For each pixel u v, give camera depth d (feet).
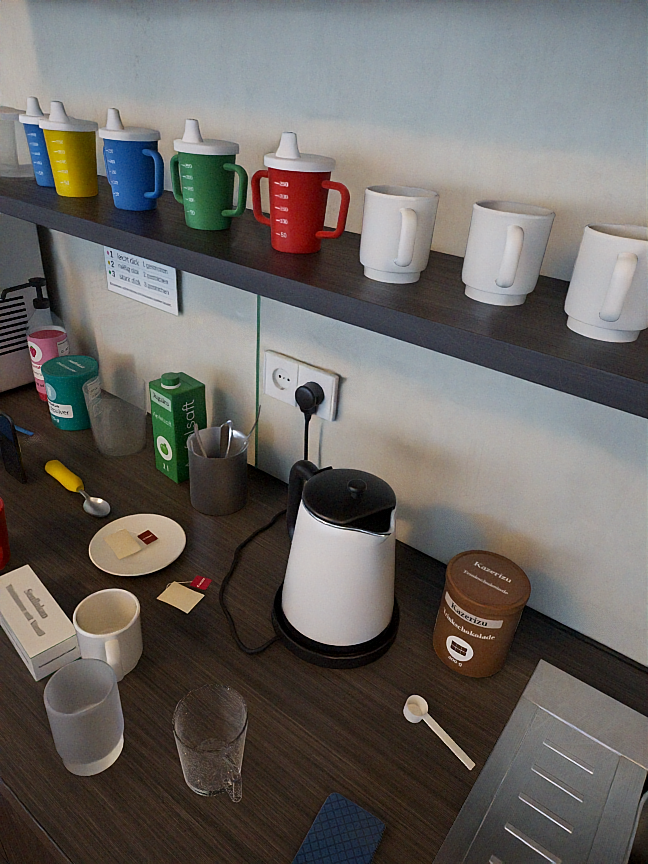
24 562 2.963
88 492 3.485
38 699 2.332
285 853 1.928
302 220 2.254
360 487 2.347
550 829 2.047
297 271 2.111
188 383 3.451
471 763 2.221
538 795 2.144
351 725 2.330
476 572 2.512
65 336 4.232
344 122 2.576
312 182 2.186
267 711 2.357
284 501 3.543
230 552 3.130
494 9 2.080
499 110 2.190
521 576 2.513
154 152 2.653
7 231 3.981
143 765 2.139
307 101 2.645
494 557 2.602
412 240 1.897
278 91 2.715
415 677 2.542
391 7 2.284
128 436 4.047
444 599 2.536
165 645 2.594
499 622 2.387
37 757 2.138
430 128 2.365
